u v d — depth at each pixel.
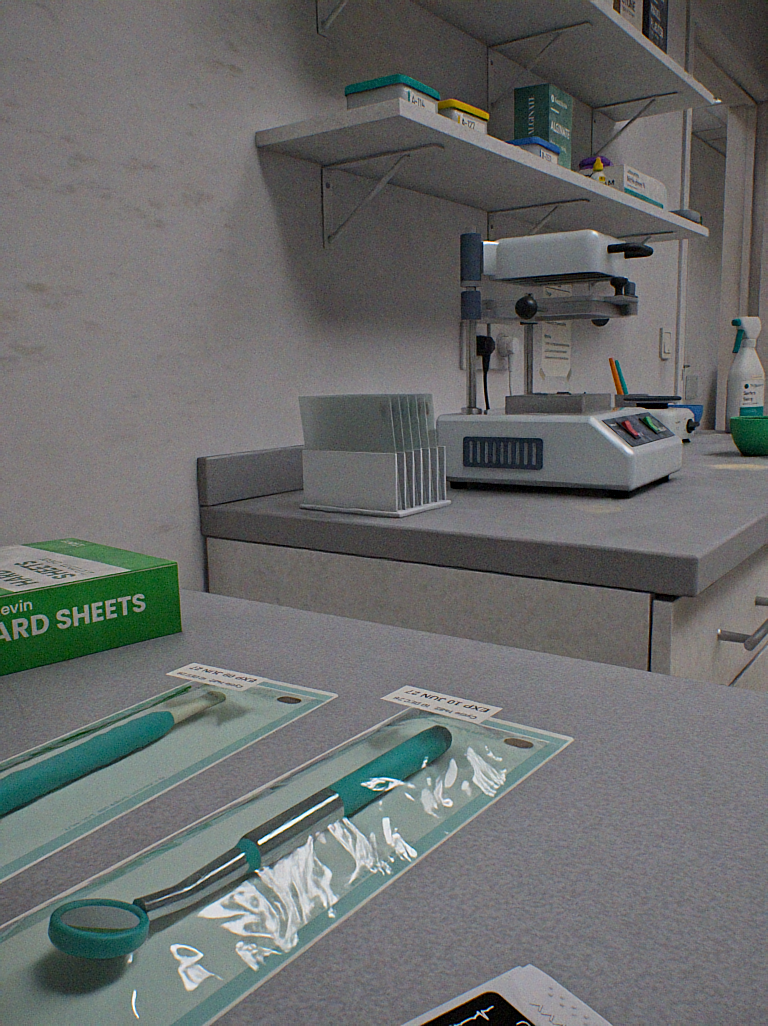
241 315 1.123
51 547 0.567
